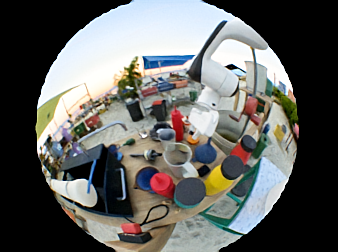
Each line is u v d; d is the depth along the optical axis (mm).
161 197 246
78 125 1988
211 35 80
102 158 278
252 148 125
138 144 505
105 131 2322
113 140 1844
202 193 98
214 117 237
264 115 359
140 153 444
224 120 777
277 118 1054
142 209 204
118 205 147
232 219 83
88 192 85
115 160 291
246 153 142
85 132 2381
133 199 240
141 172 276
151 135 515
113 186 189
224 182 124
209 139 300
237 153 172
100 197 155
